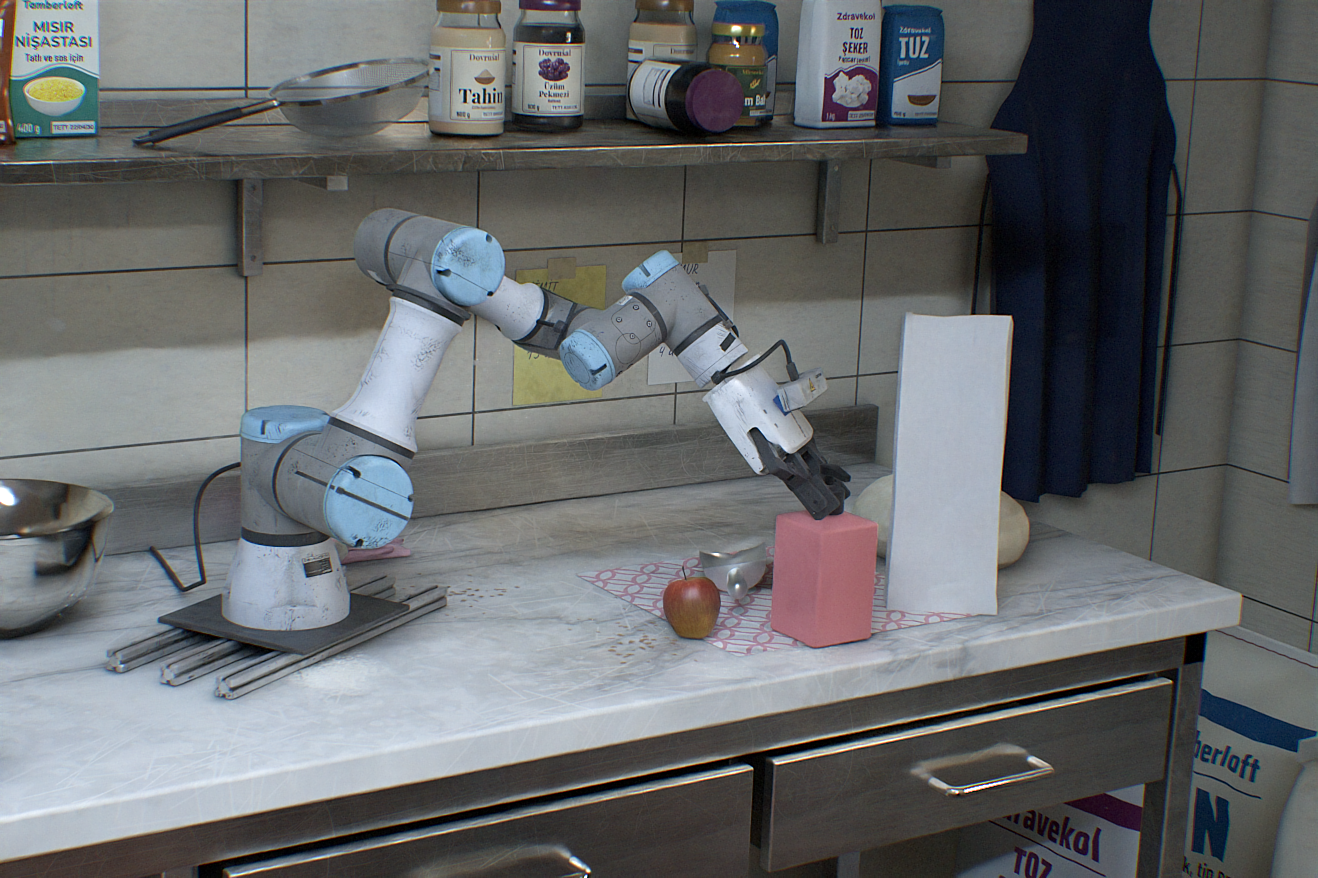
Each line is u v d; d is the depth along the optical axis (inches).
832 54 109.55
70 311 99.13
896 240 123.39
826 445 122.68
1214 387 139.47
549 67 103.28
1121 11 128.38
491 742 82.52
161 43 98.77
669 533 109.03
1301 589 137.46
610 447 115.06
